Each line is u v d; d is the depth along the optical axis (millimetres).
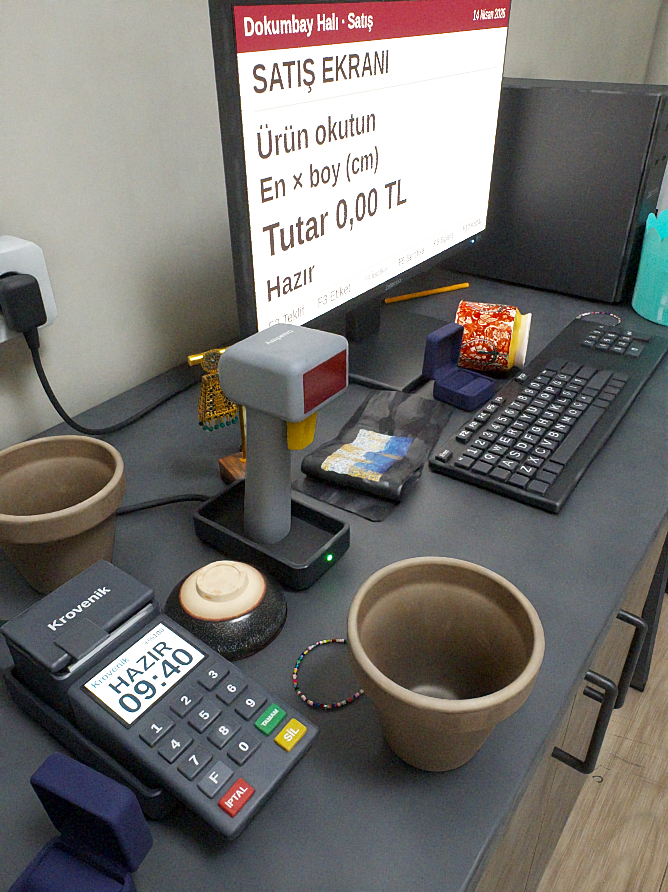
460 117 904
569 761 719
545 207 1064
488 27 890
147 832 365
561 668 501
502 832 427
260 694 428
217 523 617
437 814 413
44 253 717
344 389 511
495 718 372
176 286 874
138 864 364
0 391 726
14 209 678
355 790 426
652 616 1476
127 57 725
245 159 622
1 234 676
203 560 599
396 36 743
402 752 428
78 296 765
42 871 369
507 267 1142
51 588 553
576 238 1057
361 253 817
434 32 797
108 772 416
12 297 634
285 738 406
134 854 358
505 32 930
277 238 688
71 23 668
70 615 450
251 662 507
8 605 557
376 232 829
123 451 743
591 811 1336
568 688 488
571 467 688
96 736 422
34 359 683
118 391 852
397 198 843
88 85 700
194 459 729
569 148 1007
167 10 746
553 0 1474
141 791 396
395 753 446
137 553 607
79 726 434
